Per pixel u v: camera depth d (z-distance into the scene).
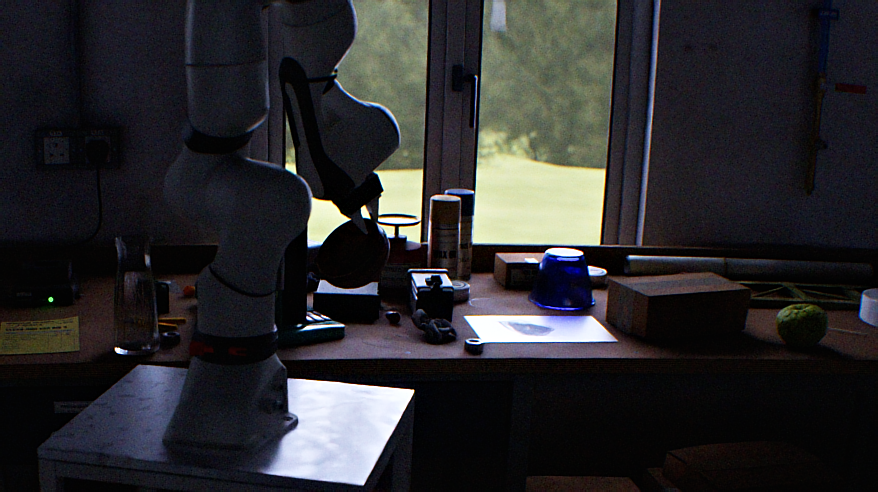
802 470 2.693
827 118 2.778
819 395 3.065
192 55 1.610
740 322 2.360
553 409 3.039
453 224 2.560
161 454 1.728
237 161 1.691
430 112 2.790
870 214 2.878
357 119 1.924
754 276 2.772
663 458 3.109
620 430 3.072
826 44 2.653
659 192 2.834
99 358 2.175
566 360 2.202
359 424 1.839
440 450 2.288
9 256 2.712
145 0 2.601
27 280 2.511
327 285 2.456
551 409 3.038
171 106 2.698
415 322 2.313
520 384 2.237
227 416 1.728
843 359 2.235
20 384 2.182
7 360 2.165
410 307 2.466
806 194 2.851
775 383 2.264
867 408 2.956
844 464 3.049
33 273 2.506
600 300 2.570
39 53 2.632
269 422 1.809
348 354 2.203
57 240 2.802
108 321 2.387
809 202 2.860
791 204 2.860
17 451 2.241
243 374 1.755
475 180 2.861
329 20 1.741
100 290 2.600
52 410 2.214
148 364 2.161
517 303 2.533
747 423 3.084
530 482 2.843
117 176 2.753
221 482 1.691
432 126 2.804
